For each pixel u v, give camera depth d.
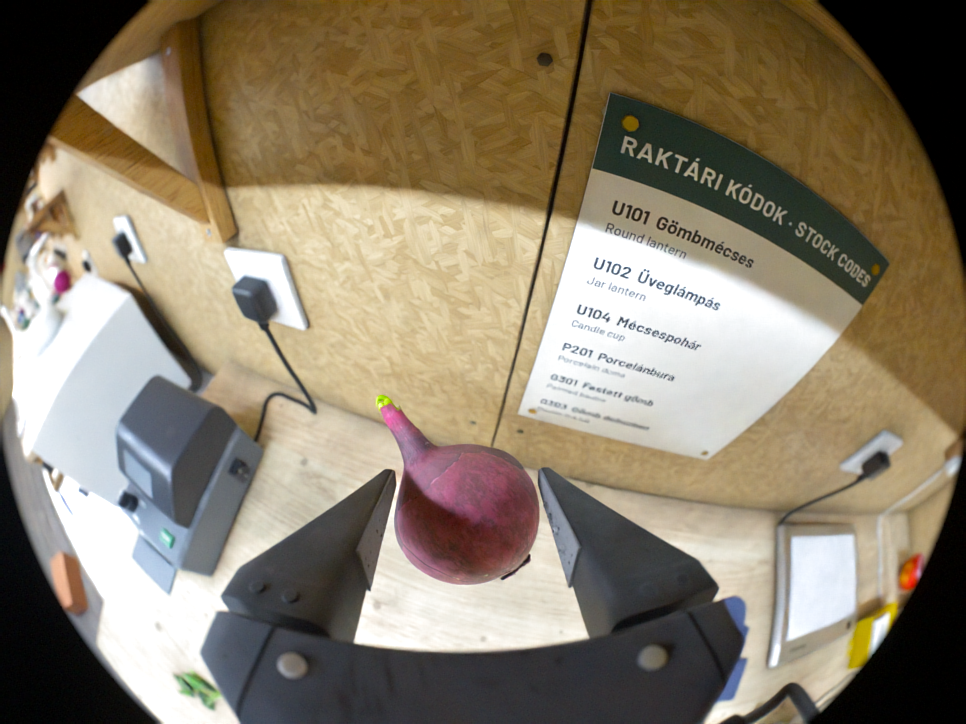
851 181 0.071
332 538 0.084
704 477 0.309
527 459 0.372
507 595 0.285
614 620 0.057
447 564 0.116
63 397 0.184
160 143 0.152
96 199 0.222
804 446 0.222
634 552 0.077
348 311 0.260
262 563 0.065
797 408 0.193
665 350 0.197
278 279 0.239
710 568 0.295
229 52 0.098
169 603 0.187
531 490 0.136
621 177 0.130
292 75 0.117
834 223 0.092
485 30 0.093
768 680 0.157
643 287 0.170
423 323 0.246
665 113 0.099
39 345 0.183
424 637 0.247
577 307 0.194
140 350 0.349
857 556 0.228
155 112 0.125
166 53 0.069
